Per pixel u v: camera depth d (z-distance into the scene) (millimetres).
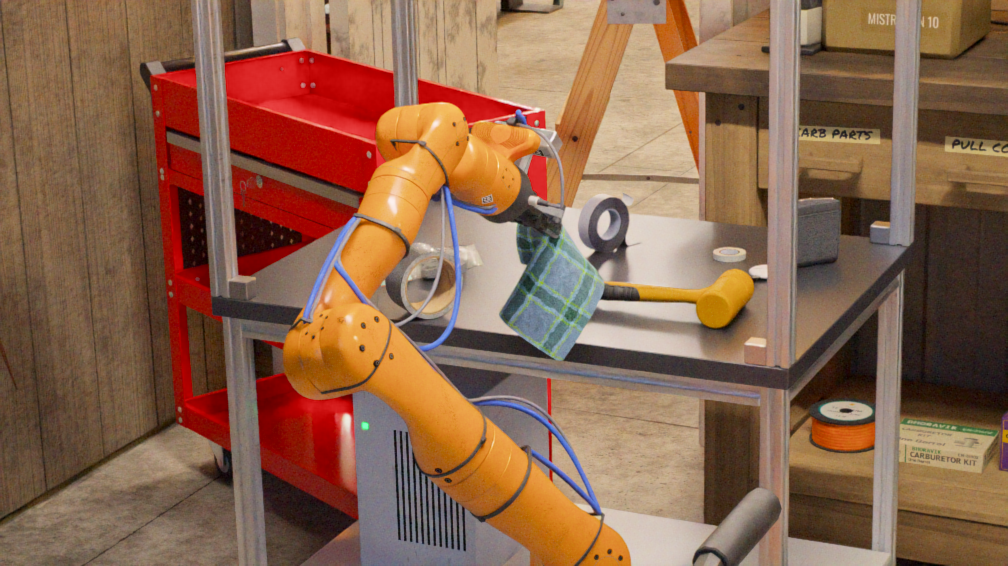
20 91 4046
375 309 2313
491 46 5594
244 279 3095
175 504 4230
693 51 3650
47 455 4242
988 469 3777
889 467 3358
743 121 3595
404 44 3518
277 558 3982
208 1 2974
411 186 2425
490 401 2472
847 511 3717
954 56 3528
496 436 2404
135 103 4376
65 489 4315
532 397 3423
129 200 4394
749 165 3612
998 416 4013
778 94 2669
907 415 4029
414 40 3534
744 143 3605
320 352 2277
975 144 3438
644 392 4750
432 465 2374
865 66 3504
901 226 3259
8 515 4173
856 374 4243
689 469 4332
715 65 3540
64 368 4260
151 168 4450
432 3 5192
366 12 4831
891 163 3507
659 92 7535
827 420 3864
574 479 4298
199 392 4703
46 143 4132
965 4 3524
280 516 4162
